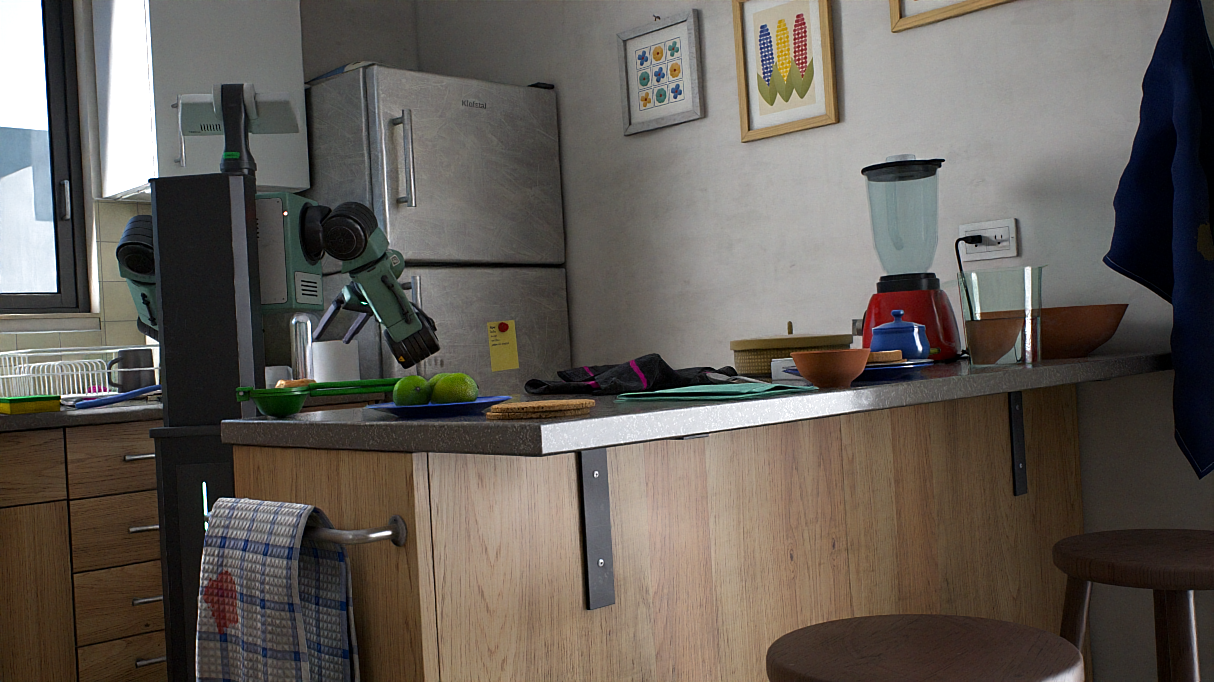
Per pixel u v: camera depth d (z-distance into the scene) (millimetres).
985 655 1162
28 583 2264
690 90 2843
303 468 1315
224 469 1974
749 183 2736
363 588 1235
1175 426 1899
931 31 2384
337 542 1155
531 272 3085
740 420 1203
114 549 2380
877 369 1481
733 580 1493
